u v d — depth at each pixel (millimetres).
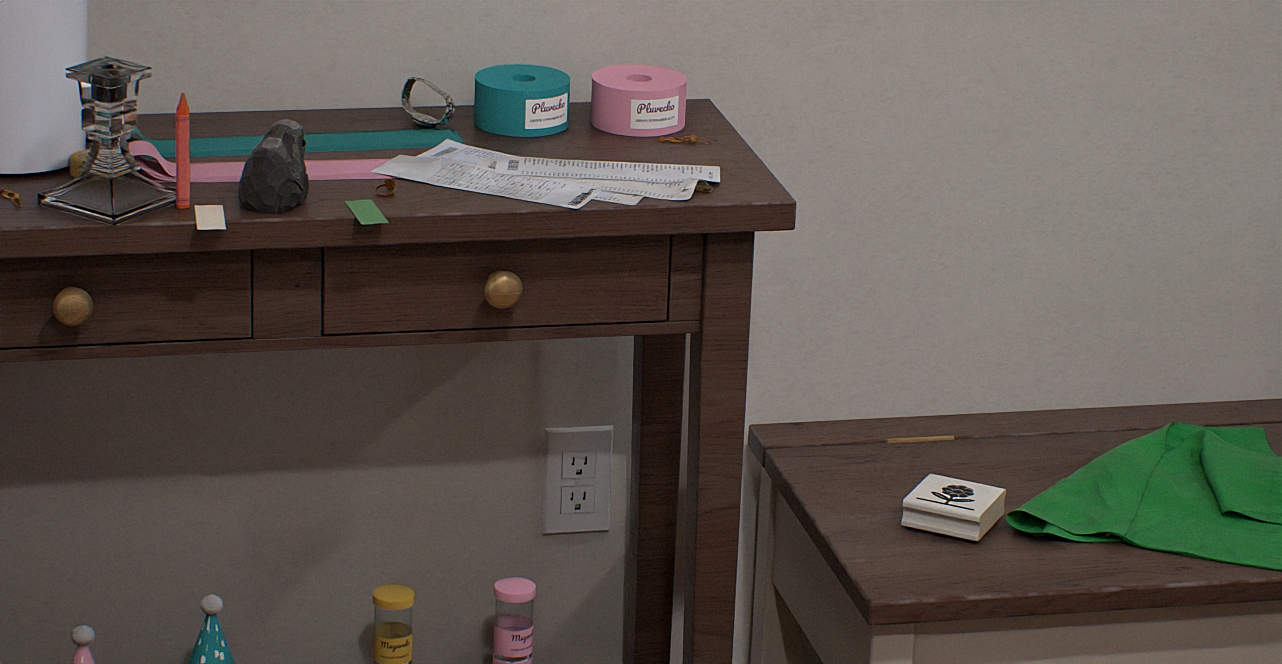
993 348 3562
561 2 3330
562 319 3108
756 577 3546
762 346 3502
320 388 3409
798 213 3461
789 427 3500
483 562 3514
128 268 3000
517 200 3056
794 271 3482
